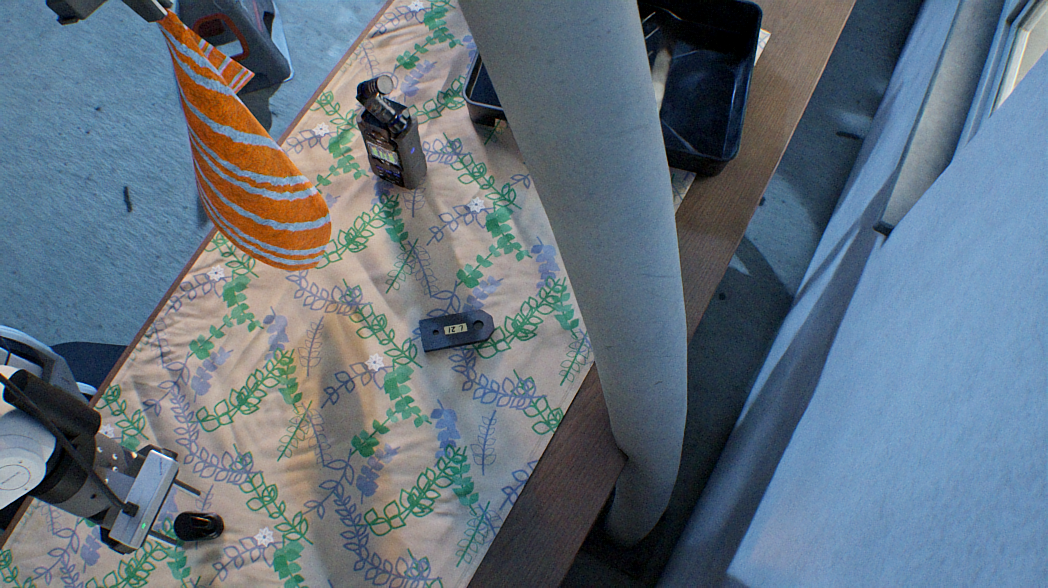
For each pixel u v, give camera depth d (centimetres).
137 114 221.3
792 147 215.1
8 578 96.3
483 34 41.7
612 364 74.6
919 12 223.8
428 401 104.2
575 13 39.2
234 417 103.6
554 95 43.6
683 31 123.3
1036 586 36.6
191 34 77.3
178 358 106.4
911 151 123.2
